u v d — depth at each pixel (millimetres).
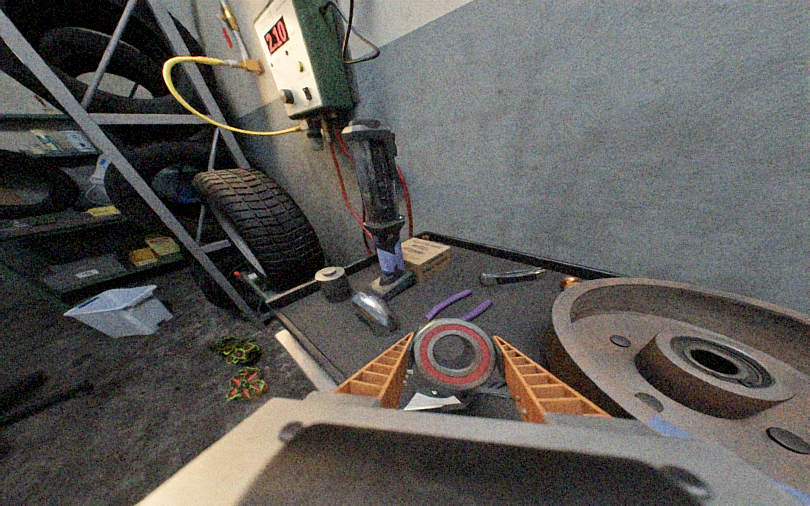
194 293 1958
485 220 542
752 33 226
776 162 255
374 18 460
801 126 235
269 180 718
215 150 1011
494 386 246
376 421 62
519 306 368
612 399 157
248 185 679
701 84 260
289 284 811
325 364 289
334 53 532
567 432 57
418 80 468
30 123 1747
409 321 357
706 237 321
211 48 975
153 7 764
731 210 294
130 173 860
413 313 373
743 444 169
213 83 975
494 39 357
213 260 1252
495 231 540
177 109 923
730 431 177
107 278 1942
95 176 1798
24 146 1764
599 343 258
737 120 257
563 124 357
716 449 51
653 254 370
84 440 953
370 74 535
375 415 64
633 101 299
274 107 895
